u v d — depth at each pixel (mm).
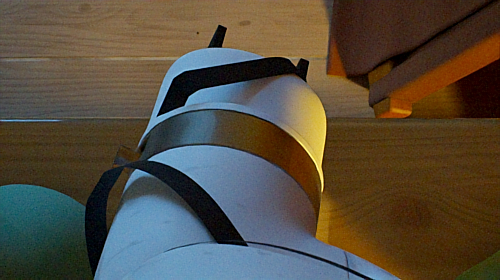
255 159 413
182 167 407
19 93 1419
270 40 1406
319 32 1403
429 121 589
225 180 401
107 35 1426
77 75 1418
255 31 1411
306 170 430
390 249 574
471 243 571
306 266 308
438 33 1181
